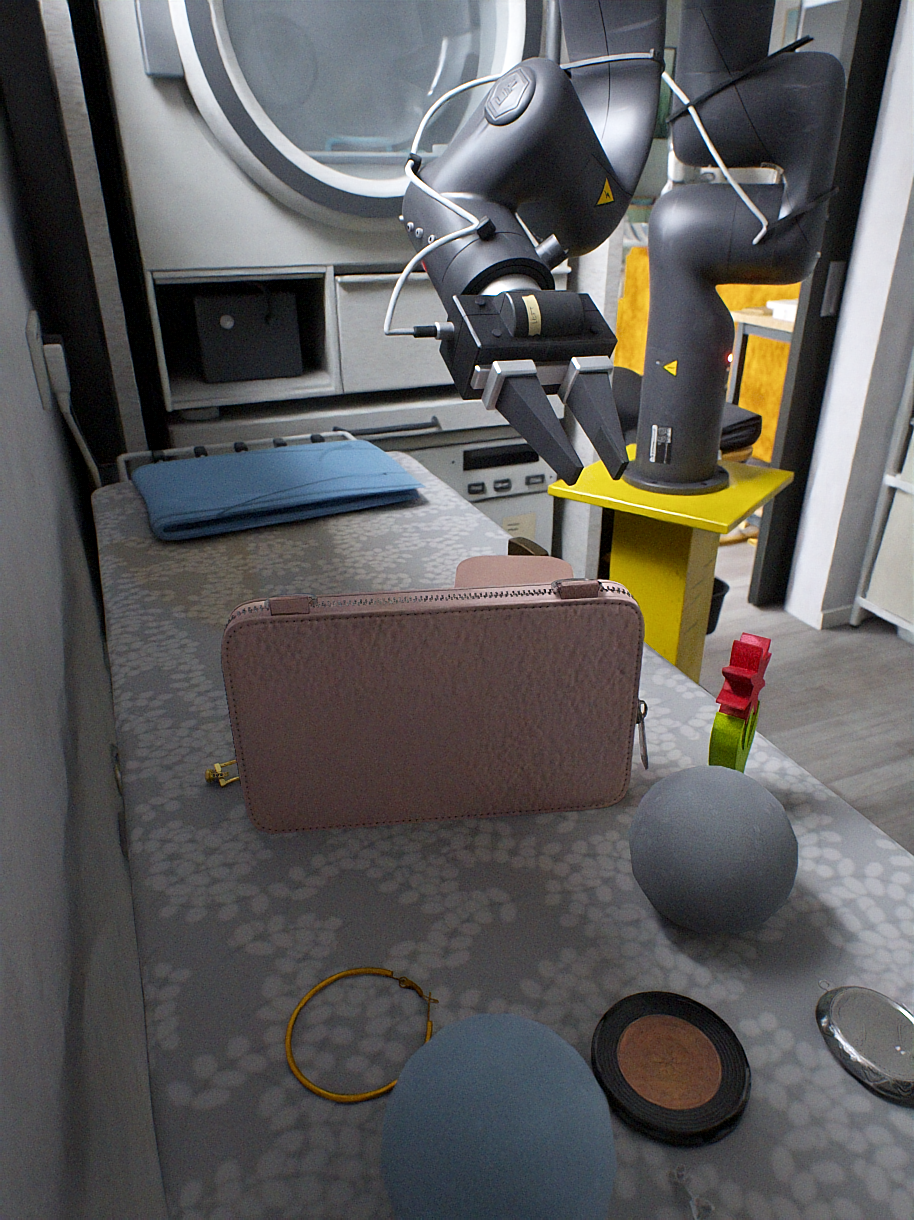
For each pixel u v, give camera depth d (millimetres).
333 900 397
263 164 1012
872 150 2091
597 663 412
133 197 1017
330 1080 318
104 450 1757
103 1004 480
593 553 1440
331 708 407
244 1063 324
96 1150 372
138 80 972
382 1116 306
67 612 716
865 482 2365
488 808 445
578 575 1474
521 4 1048
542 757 434
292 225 1095
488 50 1153
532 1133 234
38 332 932
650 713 534
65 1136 312
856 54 2004
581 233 640
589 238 646
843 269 2243
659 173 7251
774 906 351
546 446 520
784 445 2419
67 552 844
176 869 414
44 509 689
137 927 384
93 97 1358
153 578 715
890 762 1961
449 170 598
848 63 2014
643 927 382
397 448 1280
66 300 1621
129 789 469
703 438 958
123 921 694
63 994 361
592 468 1062
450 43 1275
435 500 887
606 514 1493
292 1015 340
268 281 1646
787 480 1030
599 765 440
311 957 368
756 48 792
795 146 804
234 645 386
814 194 815
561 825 442
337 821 438
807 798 461
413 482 870
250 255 1090
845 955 369
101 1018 462
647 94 650
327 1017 342
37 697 447
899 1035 326
